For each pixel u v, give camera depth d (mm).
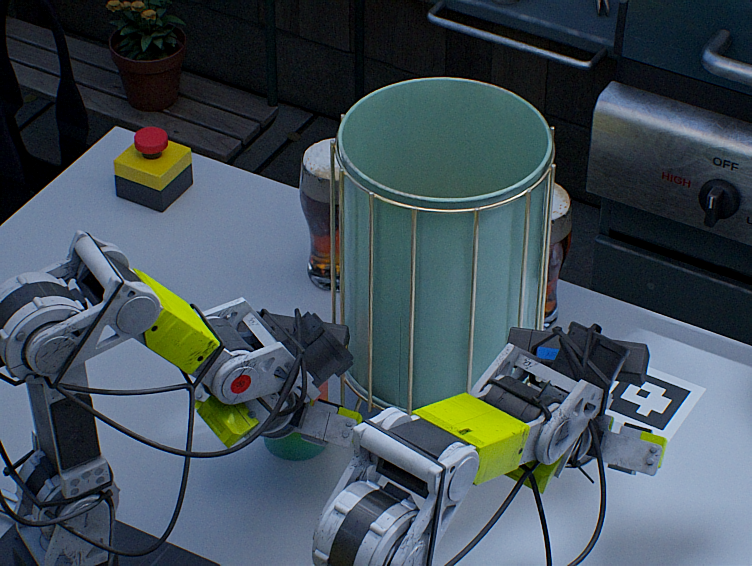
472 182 2109
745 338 2518
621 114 2380
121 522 2001
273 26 3247
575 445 1716
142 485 2078
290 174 3751
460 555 1593
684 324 2283
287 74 3886
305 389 1830
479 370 2026
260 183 2480
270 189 2471
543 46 3547
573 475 2096
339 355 1896
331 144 1964
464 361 2012
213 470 2096
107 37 4078
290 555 2005
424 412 1595
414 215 1886
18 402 2173
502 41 2467
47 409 1748
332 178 1989
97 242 1745
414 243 1907
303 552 2009
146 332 1743
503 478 2091
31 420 2151
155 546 1786
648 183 2411
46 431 1784
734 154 2326
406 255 1934
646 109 2371
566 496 2072
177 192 2447
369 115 2024
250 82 3948
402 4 3653
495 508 2058
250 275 2343
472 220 1902
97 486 1811
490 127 2057
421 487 1547
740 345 2256
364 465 1563
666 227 2485
